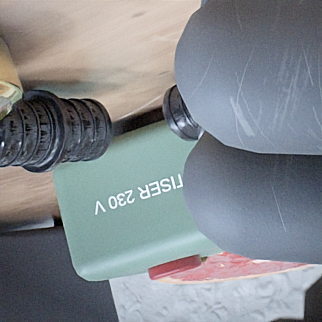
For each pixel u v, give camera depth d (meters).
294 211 0.101
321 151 0.086
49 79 0.221
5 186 0.346
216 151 0.105
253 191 0.102
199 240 0.266
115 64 0.224
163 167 0.272
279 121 0.083
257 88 0.082
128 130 0.308
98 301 0.471
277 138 0.085
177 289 0.588
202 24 0.087
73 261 0.279
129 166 0.276
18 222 0.456
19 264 0.430
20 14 0.172
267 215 0.102
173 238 0.267
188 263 0.288
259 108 0.083
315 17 0.081
